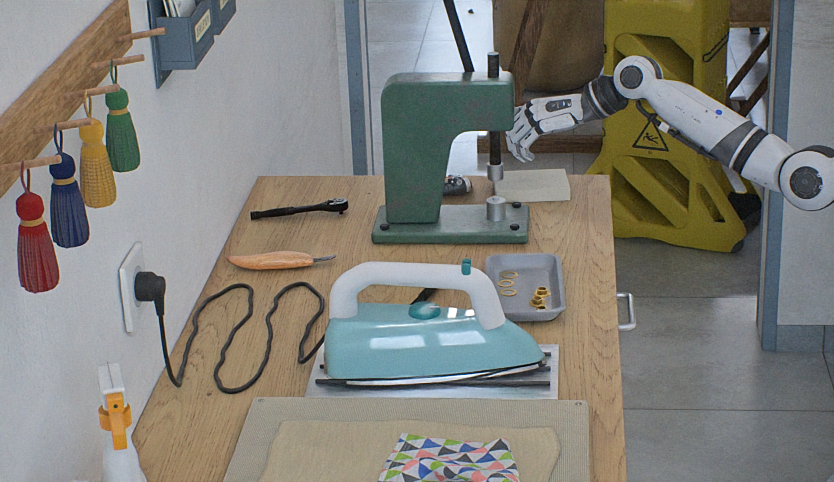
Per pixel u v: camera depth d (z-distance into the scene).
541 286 2.336
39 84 1.621
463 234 2.489
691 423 3.660
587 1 5.717
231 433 1.992
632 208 4.627
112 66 1.771
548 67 5.781
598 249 2.459
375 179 2.767
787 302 3.915
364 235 2.545
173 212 2.220
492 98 2.431
